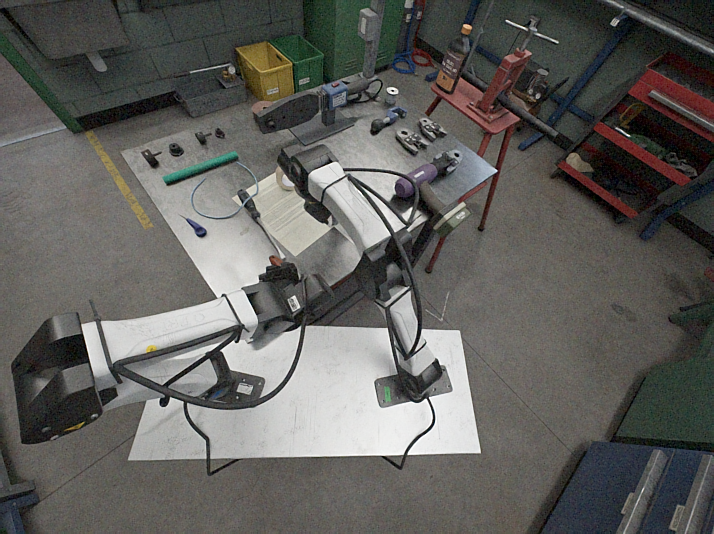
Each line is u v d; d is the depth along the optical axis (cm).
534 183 240.6
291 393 67.3
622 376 168.0
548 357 167.6
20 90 214.9
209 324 36.8
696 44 164.2
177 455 59.1
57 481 114.9
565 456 143.5
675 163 188.3
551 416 151.9
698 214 222.9
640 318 189.2
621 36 200.3
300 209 88.5
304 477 125.8
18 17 129.7
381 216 41.2
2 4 122.5
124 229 171.5
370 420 66.8
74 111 193.2
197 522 114.5
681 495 92.5
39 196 174.6
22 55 161.6
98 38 150.6
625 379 167.3
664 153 191.4
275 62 242.7
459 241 200.4
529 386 158.0
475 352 163.3
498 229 210.6
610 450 126.6
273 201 88.6
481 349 164.6
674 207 227.1
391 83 285.3
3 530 97.0
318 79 253.0
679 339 185.3
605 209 236.6
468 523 125.6
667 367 153.6
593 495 115.0
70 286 151.7
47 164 186.5
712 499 85.8
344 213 47.3
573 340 175.0
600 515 106.4
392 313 52.2
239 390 65.3
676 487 95.5
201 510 116.3
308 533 117.2
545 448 144.0
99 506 113.0
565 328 178.3
